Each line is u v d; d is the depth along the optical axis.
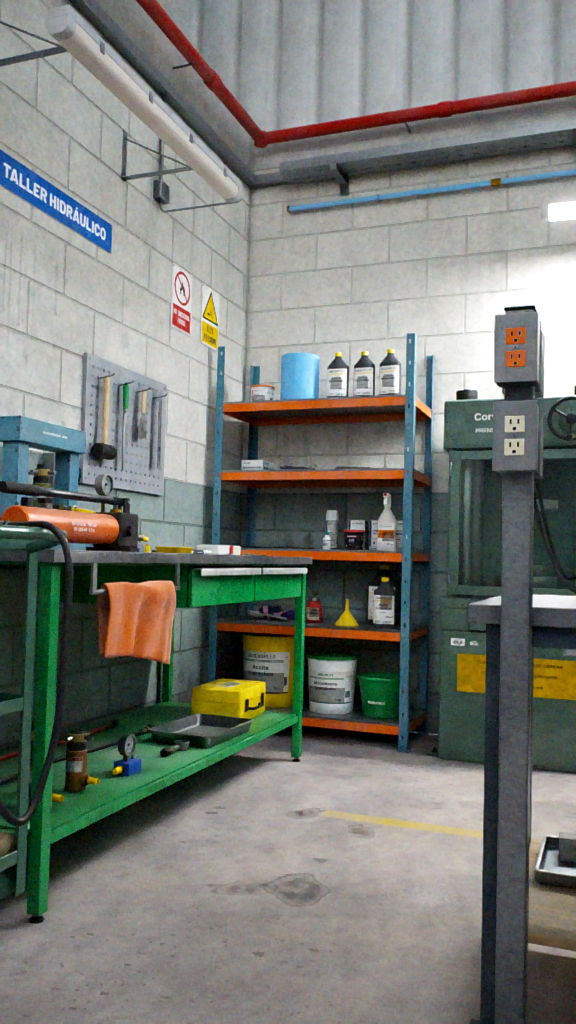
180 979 1.713
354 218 4.503
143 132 3.659
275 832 2.644
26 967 1.746
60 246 3.119
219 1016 1.579
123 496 3.533
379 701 3.947
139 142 3.629
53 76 3.072
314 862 2.392
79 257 3.230
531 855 1.912
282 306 4.623
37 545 1.794
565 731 3.508
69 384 3.177
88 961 1.778
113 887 2.176
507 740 1.457
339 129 4.433
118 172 3.478
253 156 4.733
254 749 3.777
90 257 3.302
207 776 3.294
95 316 3.332
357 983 1.715
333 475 3.999
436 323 4.318
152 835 2.586
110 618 2.072
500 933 1.444
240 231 4.612
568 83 4.022
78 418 3.232
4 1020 1.547
